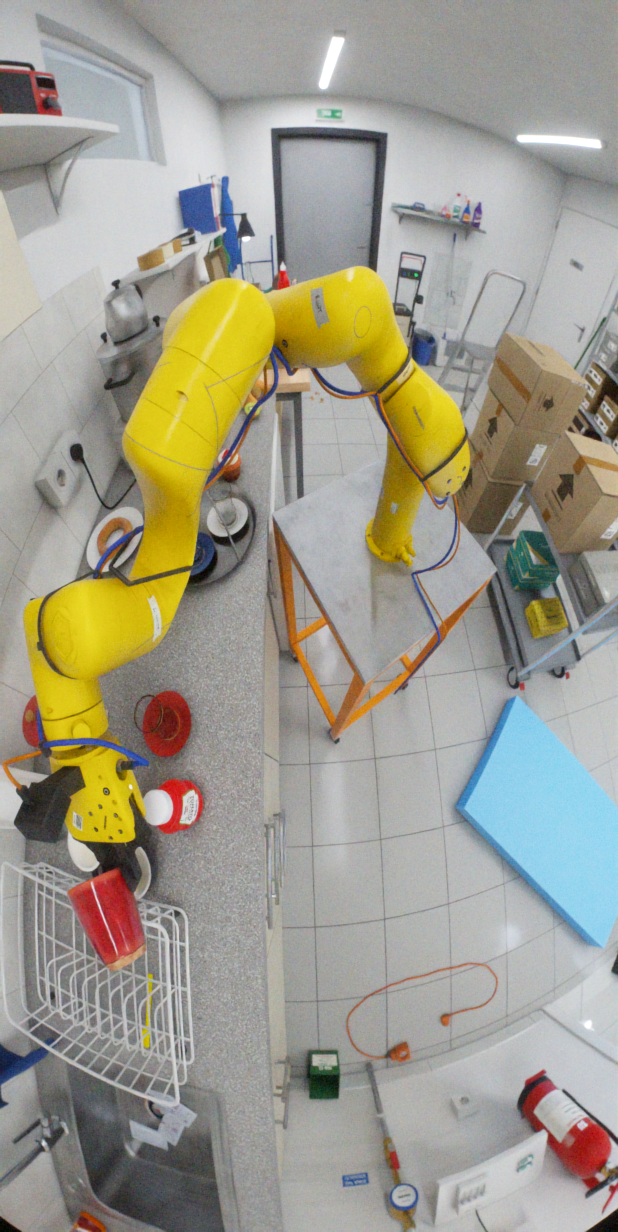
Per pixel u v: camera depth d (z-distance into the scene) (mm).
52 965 299
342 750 1356
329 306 221
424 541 724
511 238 2032
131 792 272
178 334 187
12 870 351
